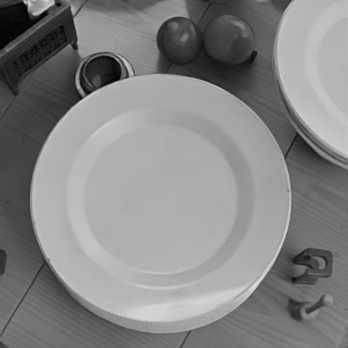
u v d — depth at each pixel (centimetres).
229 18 71.4
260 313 67.0
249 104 74.6
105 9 78.3
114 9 78.3
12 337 65.6
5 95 74.3
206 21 78.1
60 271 58.0
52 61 75.8
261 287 67.9
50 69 75.5
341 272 68.6
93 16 77.9
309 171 72.2
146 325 57.4
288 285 68.0
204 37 72.8
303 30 61.4
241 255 59.2
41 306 66.7
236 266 58.8
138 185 62.4
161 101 63.9
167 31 70.9
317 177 72.0
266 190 61.2
